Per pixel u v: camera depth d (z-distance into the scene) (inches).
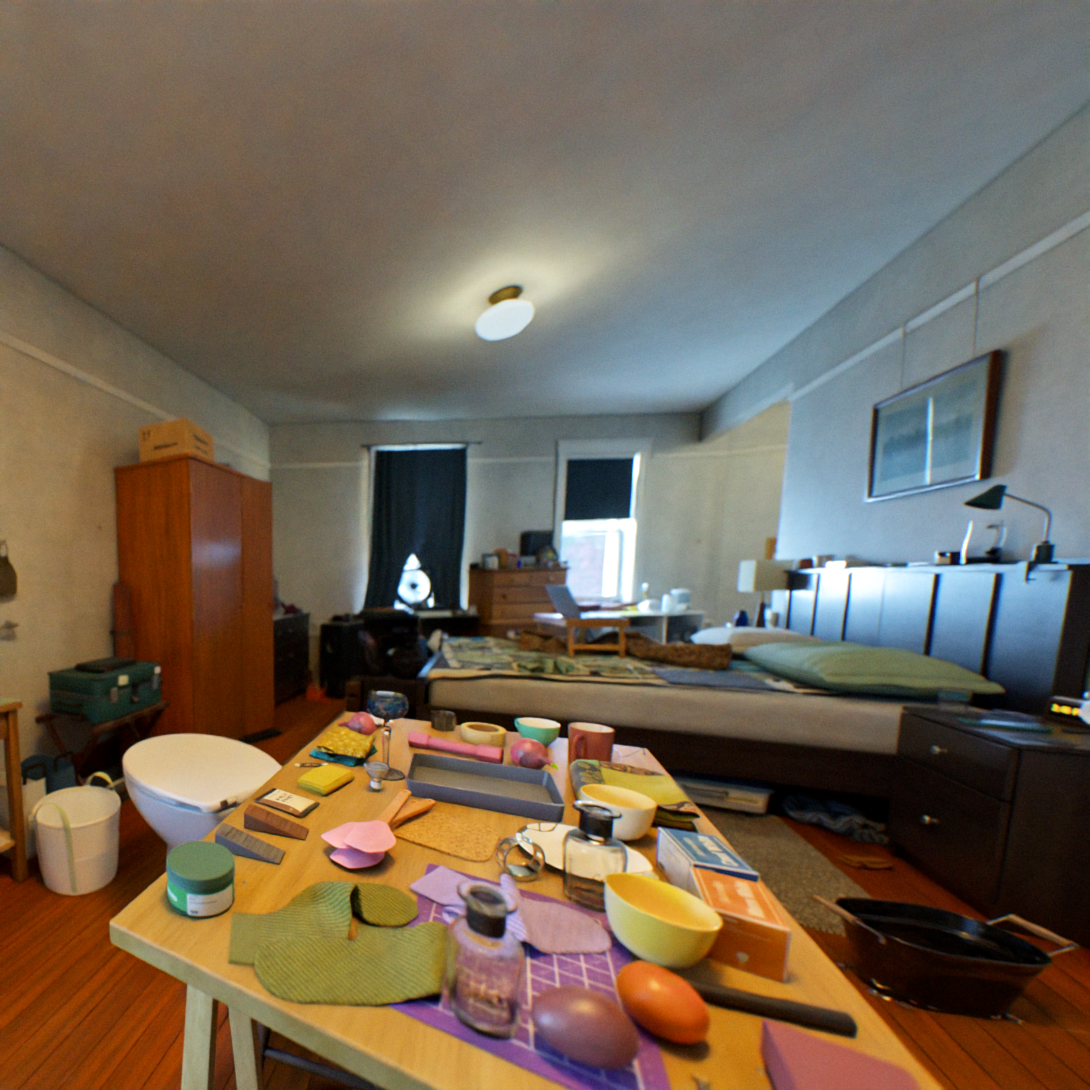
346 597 211.90
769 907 21.17
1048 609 69.74
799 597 127.11
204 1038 26.99
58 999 54.25
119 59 61.48
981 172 83.02
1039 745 57.68
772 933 20.13
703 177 82.46
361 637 144.23
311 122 70.63
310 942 22.65
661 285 113.24
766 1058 16.34
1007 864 59.95
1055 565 68.05
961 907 64.84
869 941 51.89
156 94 65.99
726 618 211.18
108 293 110.44
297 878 28.11
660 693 93.14
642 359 152.35
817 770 81.44
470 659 129.89
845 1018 17.78
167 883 26.54
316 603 212.13
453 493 205.38
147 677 102.59
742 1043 17.60
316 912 24.91
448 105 68.65
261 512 136.96
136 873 77.64
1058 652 67.91
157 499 115.66
